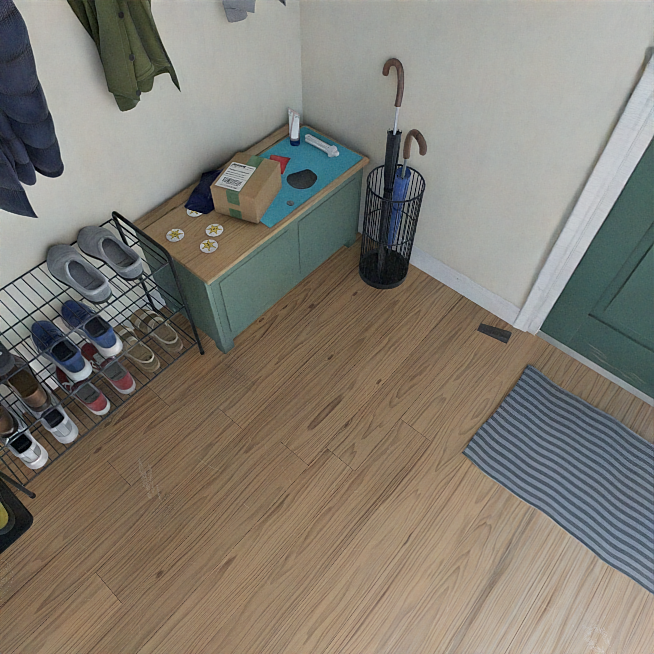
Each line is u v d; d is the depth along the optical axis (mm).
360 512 1636
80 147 1442
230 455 1736
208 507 1635
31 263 1523
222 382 1896
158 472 1697
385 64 1674
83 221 1586
